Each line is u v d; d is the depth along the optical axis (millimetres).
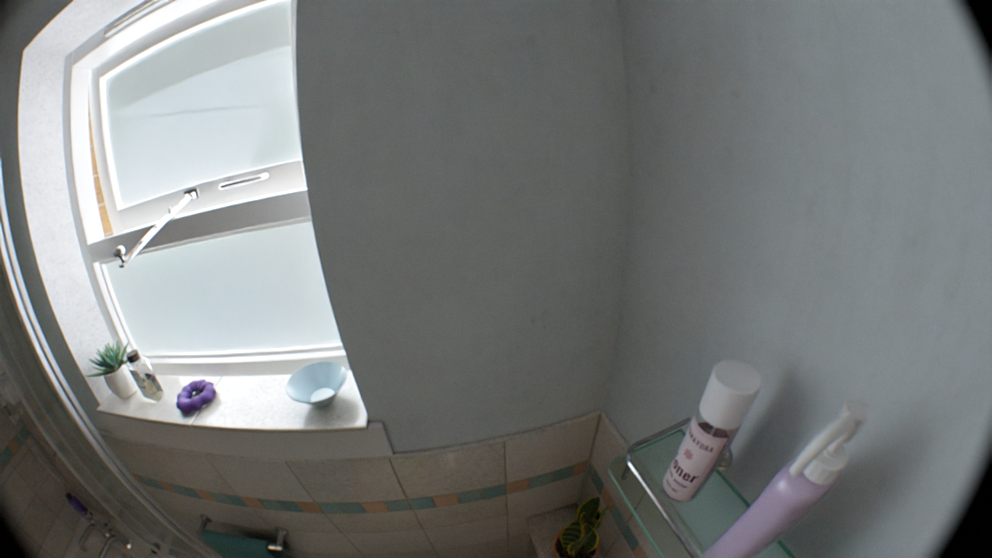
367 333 388
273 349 526
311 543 527
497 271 398
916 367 62
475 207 368
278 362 510
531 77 332
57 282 256
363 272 364
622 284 445
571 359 469
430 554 613
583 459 563
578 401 505
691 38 227
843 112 108
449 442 477
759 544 101
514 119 345
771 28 140
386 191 342
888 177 85
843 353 126
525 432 495
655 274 367
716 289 267
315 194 325
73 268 306
